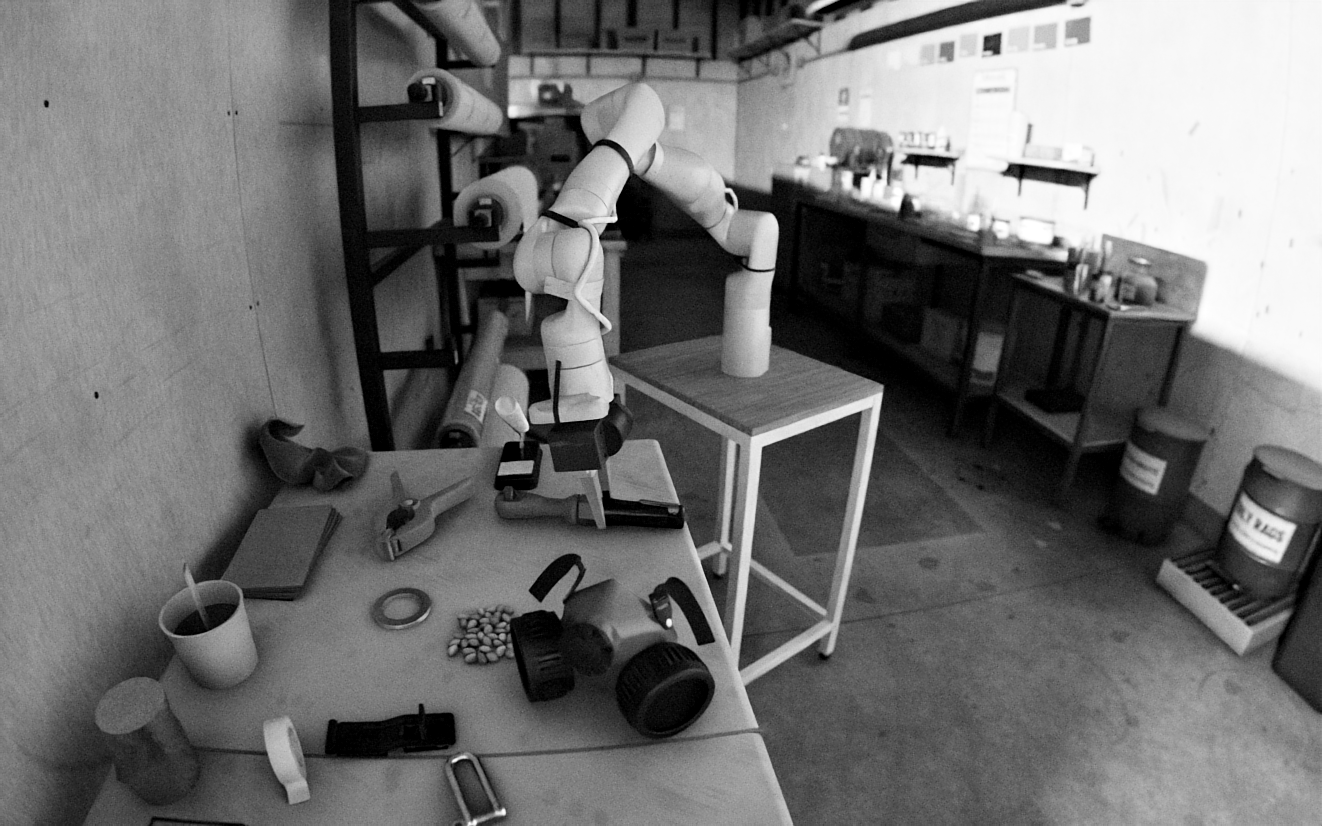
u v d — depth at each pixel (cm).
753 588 184.6
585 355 72.4
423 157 211.9
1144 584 177.2
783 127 644.8
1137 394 235.6
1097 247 252.5
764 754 50.0
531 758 48.9
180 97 62.3
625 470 96.5
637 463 98.6
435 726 50.9
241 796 41.2
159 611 58.2
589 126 87.1
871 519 219.4
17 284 38.4
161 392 62.5
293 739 45.2
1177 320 199.6
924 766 123.8
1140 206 223.8
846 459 262.3
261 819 39.7
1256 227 168.6
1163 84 198.8
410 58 184.1
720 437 280.1
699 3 750.1
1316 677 115.8
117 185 52.1
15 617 35.8
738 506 114.4
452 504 83.0
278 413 96.3
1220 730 118.3
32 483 40.2
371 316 114.7
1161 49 195.2
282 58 91.1
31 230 39.6
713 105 798.1
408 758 47.6
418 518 76.8
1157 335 222.5
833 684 148.6
